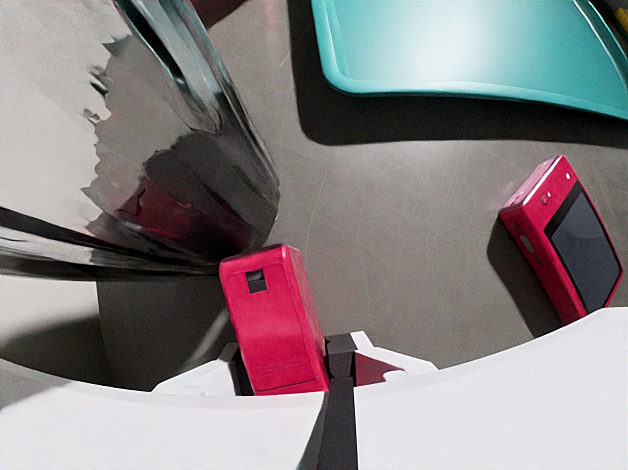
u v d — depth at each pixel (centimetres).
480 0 14.8
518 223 11.3
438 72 13.5
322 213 12.6
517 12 14.8
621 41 16.1
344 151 13.0
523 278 12.1
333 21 13.8
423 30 14.0
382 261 12.3
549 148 13.2
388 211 12.6
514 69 13.7
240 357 7.5
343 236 12.4
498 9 14.7
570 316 10.6
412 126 13.2
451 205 12.7
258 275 6.6
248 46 14.0
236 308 6.3
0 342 6.5
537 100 11.6
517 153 13.1
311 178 12.8
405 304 12.0
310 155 13.0
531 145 13.2
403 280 12.1
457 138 13.2
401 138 13.1
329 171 12.9
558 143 13.3
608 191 12.9
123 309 11.8
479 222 12.5
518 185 12.8
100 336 14.1
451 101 13.5
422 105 13.4
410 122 13.3
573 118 13.7
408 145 13.1
